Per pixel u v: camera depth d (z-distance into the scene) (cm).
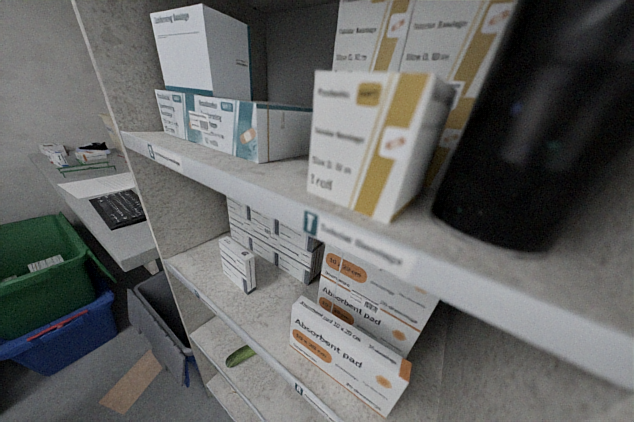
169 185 53.0
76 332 102.3
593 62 11.1
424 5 23.9
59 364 102.3
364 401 34.4
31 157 105.9
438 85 15.0
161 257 58.0
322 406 33.5
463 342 36.2
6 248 107.7
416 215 21.7
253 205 24.9
